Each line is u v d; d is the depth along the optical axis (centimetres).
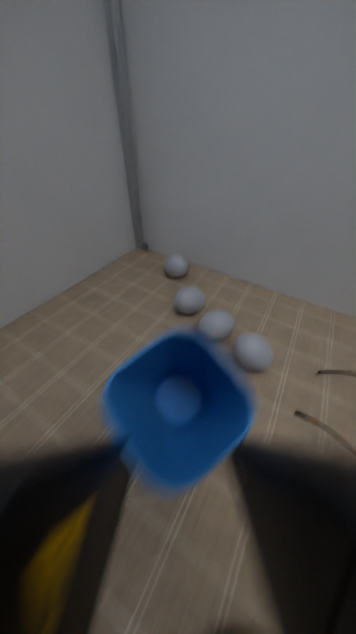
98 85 39.9
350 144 32.6
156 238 64.4
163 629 18.3
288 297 53.0
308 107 32.4
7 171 33.5
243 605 19.4
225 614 19.0
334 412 32.5
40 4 29.5
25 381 34.4
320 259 44.8
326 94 30.7
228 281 57.2
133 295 51.4
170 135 44.6
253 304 50.6
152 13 34.7
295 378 36.5
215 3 30.7
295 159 36.9
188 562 21.1
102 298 50.2
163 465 10.2
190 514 23.6
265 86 33.3
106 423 30.2
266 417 31.6
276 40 30.0
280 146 36.8
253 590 20.0
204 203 50.0
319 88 30.7
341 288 46.3
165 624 18.5
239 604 19.4
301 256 46.4
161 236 62.9
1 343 39.7
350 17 26.1
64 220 44.6
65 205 43.6
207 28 32.6
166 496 24.7
